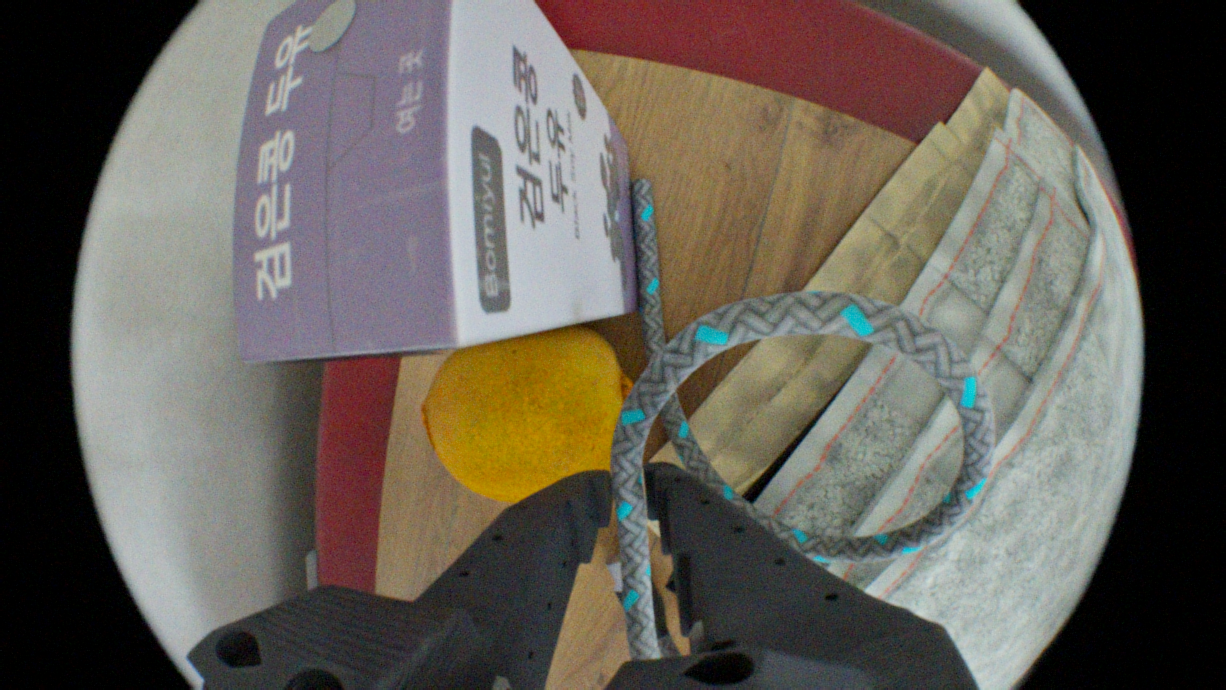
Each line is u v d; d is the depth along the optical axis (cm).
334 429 17.8
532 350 11.2
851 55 12.1
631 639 8.7
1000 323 8.5
